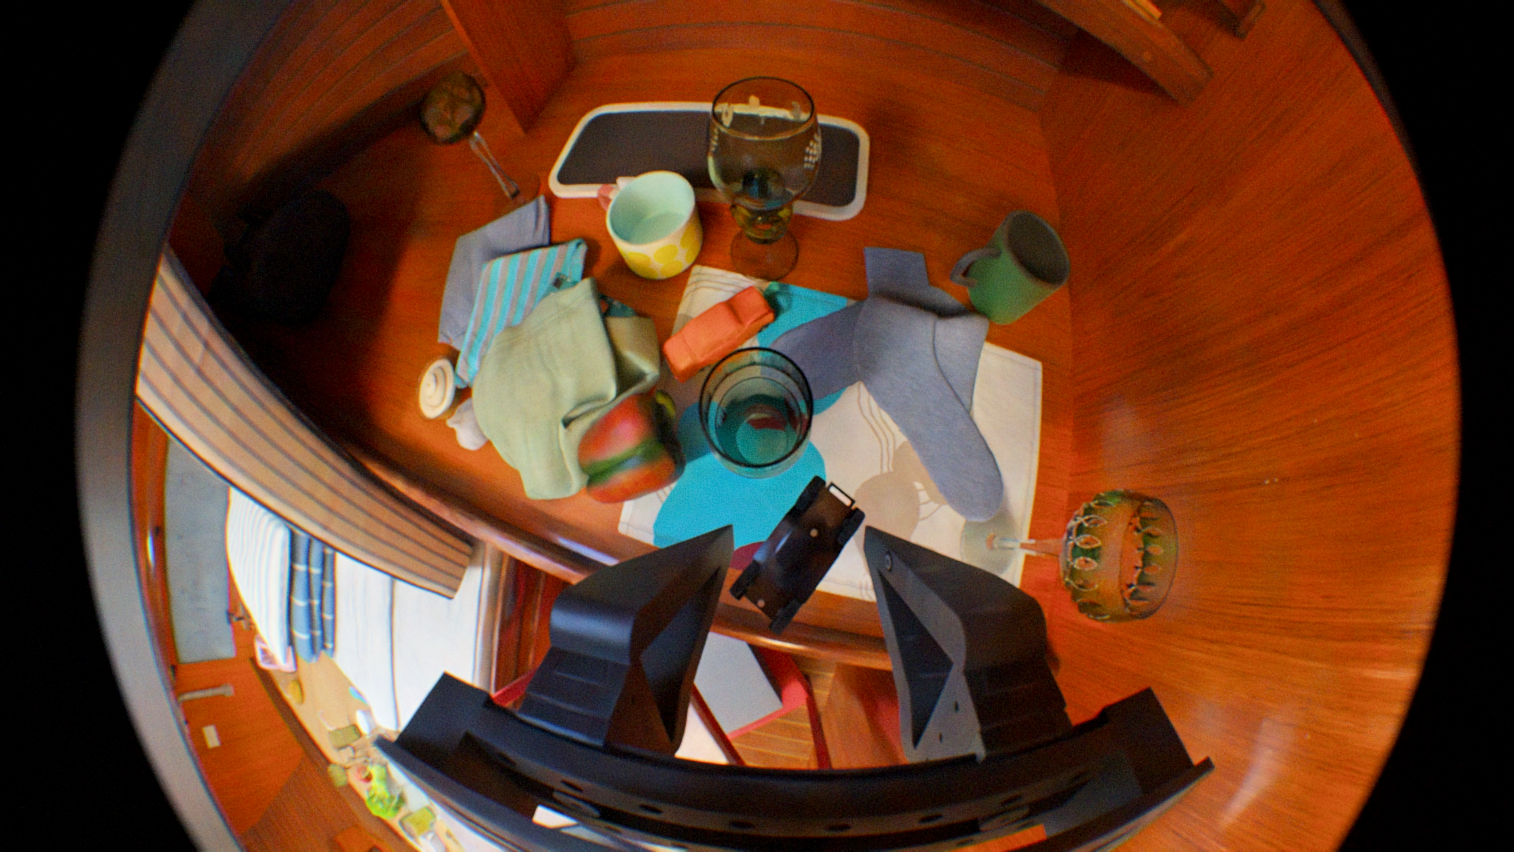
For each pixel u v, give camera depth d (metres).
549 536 0.337
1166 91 0.169
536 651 0.737
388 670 0.518
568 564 0.297
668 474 0.293
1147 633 0.184
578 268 0.373
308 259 0.317
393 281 0.398
